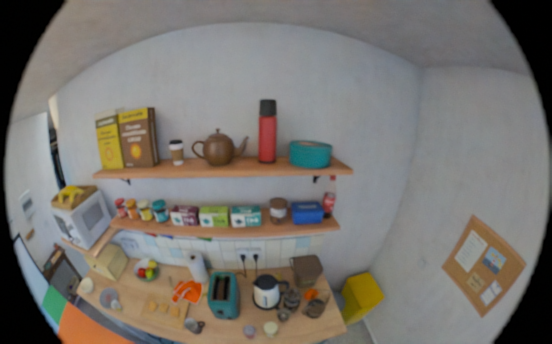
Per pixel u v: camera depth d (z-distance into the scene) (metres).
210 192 0.856
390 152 0.920
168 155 0.751
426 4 0.174
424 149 0.845
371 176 0.960
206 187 0.843
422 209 0.859
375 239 1.200
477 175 0.439
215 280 0.807
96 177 0.507
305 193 0.933
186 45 0.569
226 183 0.850
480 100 0.345
